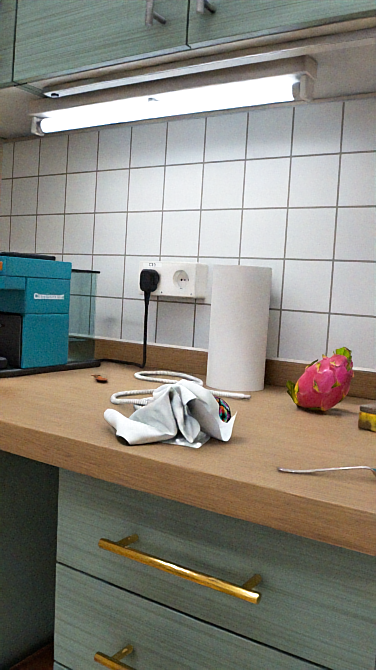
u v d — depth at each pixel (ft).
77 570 2.491
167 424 2.299
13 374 3.649
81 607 2.475
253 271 3.572
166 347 4.373
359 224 3.600
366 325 3.600
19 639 3.263
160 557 2.241
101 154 4.673
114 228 4.627
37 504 3.297
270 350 3.951
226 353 3.622
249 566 2.037
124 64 3.333
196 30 2.982
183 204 4.277
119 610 2.362
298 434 2.578
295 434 2.575
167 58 3.210
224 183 4.091
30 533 3.270
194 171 4.218
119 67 3.384
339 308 3.688
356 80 3.357
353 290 3.636
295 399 3.164
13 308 3.741
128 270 4.567
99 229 4.709
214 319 3.685
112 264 4.650
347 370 2.976
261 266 3.964
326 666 1.896
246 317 3.587
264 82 3.210
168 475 2.054
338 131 3.647
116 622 2.373
